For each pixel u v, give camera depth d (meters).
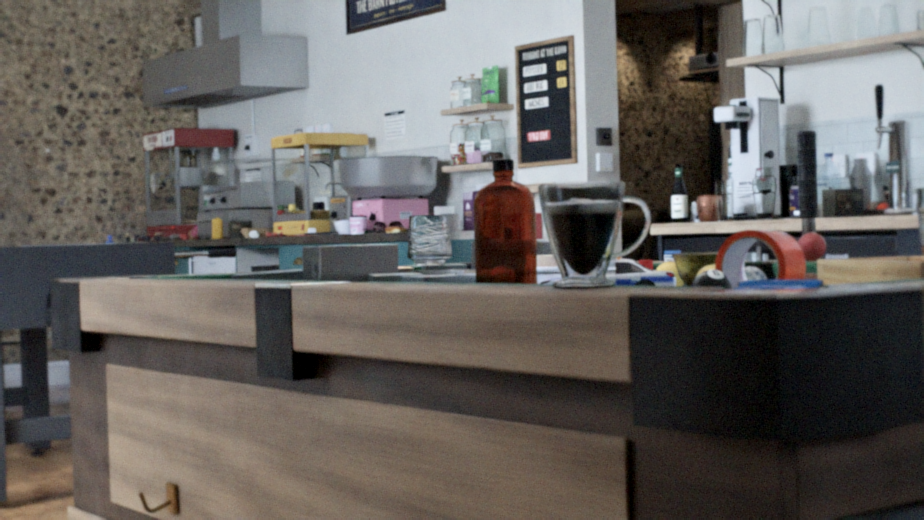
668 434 1.467
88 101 9.822
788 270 1.878
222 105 9.951
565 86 6.969
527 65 7.201
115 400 2.622
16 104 9.544
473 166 7.322
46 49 9.659
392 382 1.880
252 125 9.558
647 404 1.439
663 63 12.810
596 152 6.914
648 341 1.435
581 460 1.569
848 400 1.349
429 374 1.811
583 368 1.516
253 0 9.419
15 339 7.115
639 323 1.445
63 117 9.726
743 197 5.669
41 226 9.638
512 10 7.305
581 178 6.914
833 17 5.655
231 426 2.246
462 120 7.524
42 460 6.210
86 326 2.647
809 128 5.762
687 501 1.447
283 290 2.036
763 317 1.323
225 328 2.187
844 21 5.612
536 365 1.580
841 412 1.343
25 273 5.039
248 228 8.405
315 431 2.035
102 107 9.882
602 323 1.490
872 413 1.368
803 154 3.409
